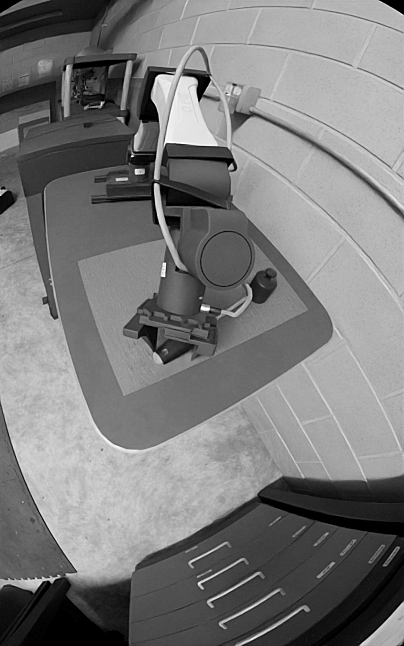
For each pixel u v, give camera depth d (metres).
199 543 0.716
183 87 0.190
